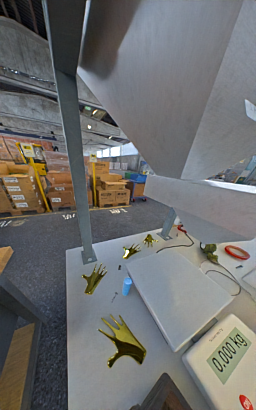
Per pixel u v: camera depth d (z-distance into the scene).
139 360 0.252
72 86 0.213
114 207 2.824
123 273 0.460
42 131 19.994
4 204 1.938
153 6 0.095
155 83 0.139
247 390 0.209
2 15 5.773
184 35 0.095
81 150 0.275
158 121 0.176
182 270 0.416
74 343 0.274
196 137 0.154
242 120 0.150
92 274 0.437
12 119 17.867
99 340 0.281
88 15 0.136
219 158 0.216
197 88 0.114
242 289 0.434
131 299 0.373
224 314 0.336
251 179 8.586
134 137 0.252
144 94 0.160
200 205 0.198
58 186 2.017
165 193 0.267
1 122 17.581
